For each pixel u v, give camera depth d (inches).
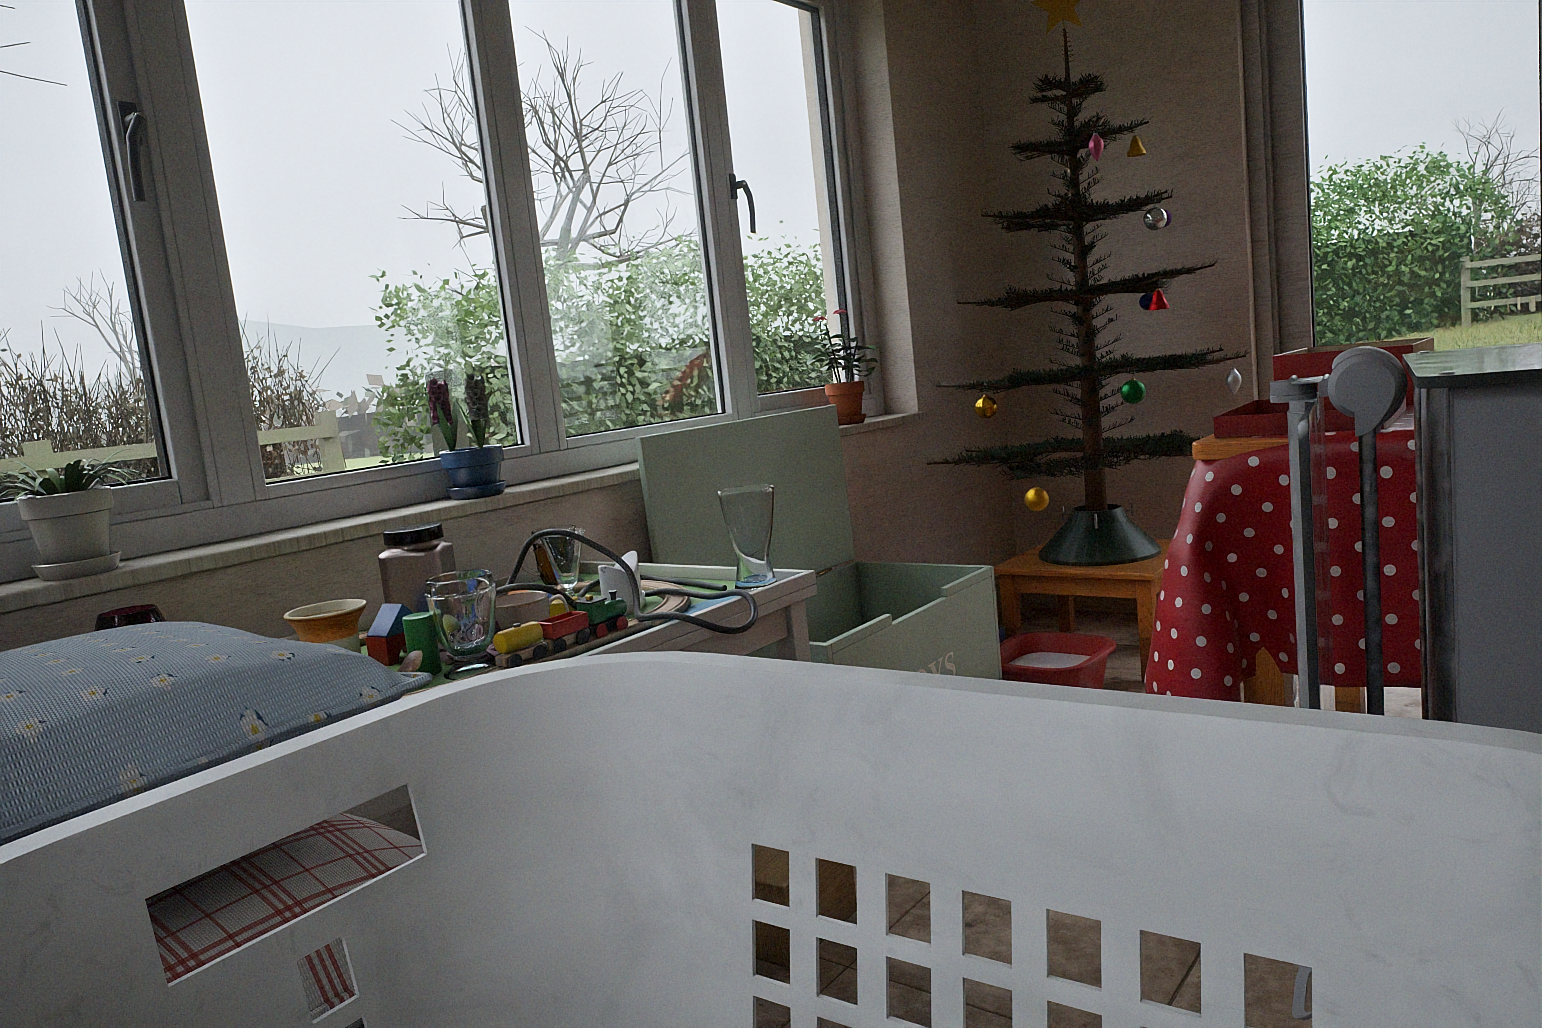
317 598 67.62
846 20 123.49
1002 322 144.03
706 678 19.21
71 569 56.78
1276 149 124.01
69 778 19.98
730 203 106.98
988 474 141.86
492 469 78.13
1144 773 14.64
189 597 61.49
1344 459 59.45
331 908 16.81
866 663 84.10
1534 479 31.57
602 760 19.93
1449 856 12.54
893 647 87.32
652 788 19.73
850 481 115.74
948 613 94.70
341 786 17.29
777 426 102.04
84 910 14.19
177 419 65.82
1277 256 125.84
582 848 19.75
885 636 86.35
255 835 16.10
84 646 24.20
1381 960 12.97
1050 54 134.10
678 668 19.58
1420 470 45.42
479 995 18.56
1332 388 38.97
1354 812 13.14
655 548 88.62
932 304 130.07
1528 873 11.97
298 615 54.11
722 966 19.00
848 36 123.81
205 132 66.69
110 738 20.64
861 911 17.31
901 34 124.45
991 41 138.43
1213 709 14.38
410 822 72.87
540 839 19.58
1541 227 110.91
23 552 58.90
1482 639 32.89
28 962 13.50
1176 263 129.13
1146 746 14.62
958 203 135.41
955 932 16.32
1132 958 14.74
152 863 14.94
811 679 17.87
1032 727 15.59
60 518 56.44
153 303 64.75
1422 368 35.76
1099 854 15.01
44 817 19.39
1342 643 60.09
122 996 14.36
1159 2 125.37
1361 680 59.84
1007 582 119.33
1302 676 41.07
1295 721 13.65
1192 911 14.27
